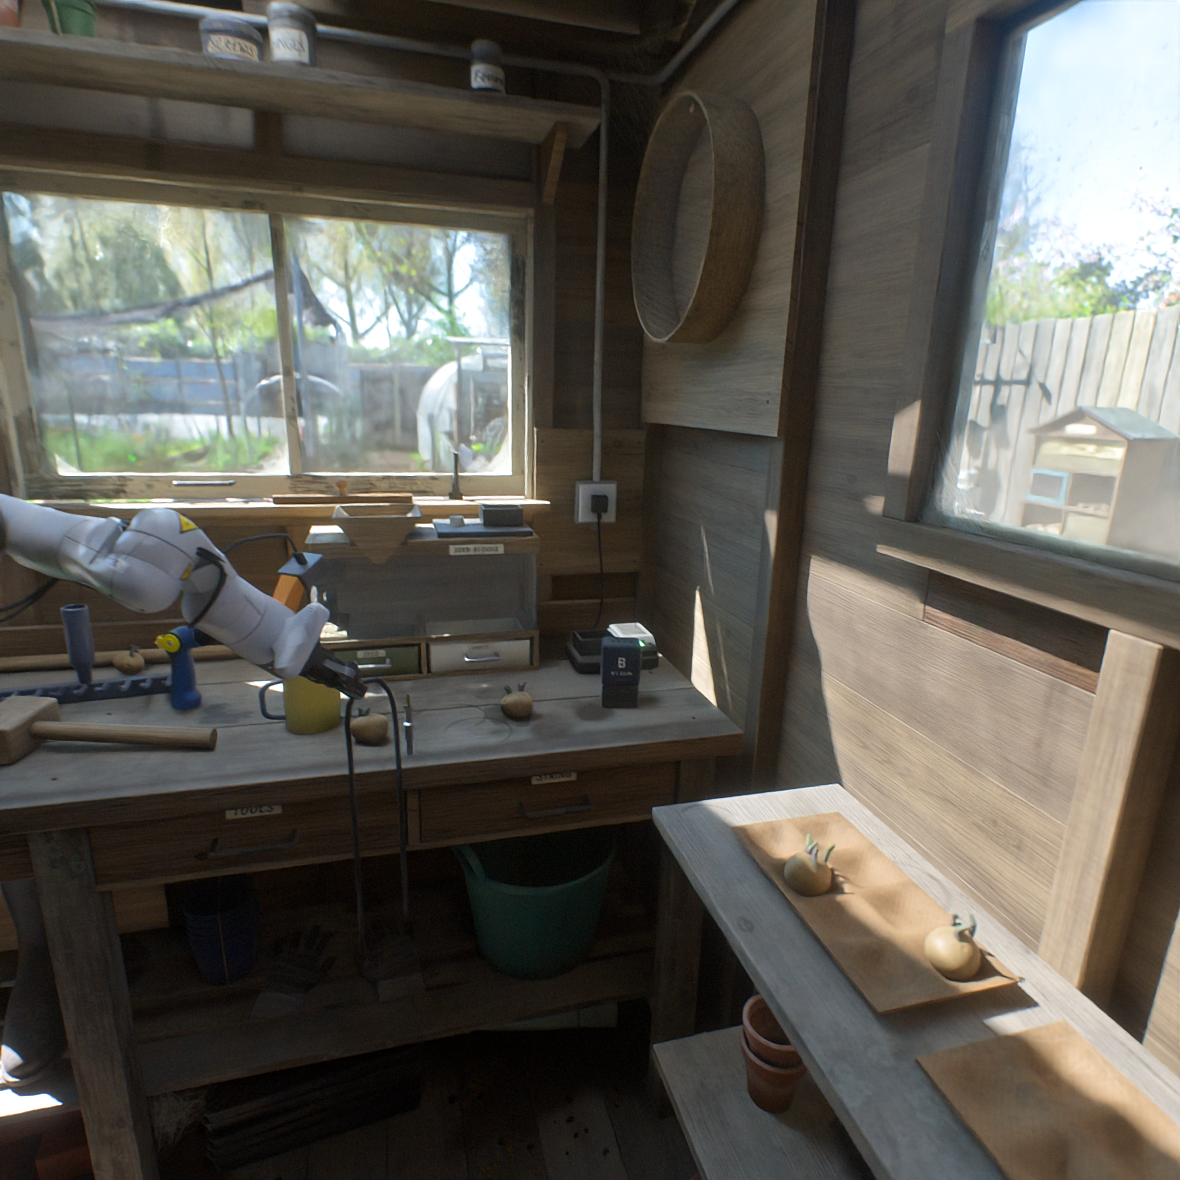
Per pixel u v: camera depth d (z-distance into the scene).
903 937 0.688
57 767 1.047
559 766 1.143
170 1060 1.268
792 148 1.020
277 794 1.034
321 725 1.169
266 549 1.571
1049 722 0.726
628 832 1.955
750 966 0.684
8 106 1.272
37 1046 1.224
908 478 0.841
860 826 0.902
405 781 1.081
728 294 1.169
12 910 1.297
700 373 1.347
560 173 1.533
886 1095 0.551
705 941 1.589
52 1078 1.229
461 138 1.468
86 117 1.303
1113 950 0.656
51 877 1.020
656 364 1.560
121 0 1.227
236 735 1.159
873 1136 0.520
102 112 1.308
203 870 1.088
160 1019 1.349
